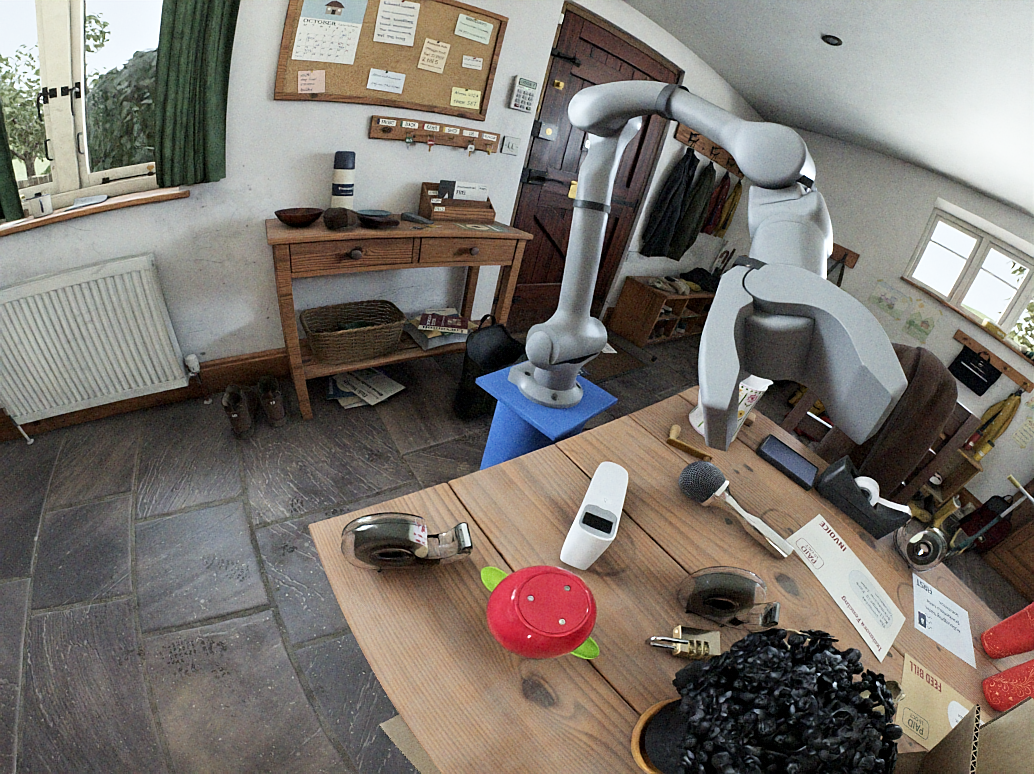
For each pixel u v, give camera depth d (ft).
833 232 6.557
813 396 2.287
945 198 3.857
